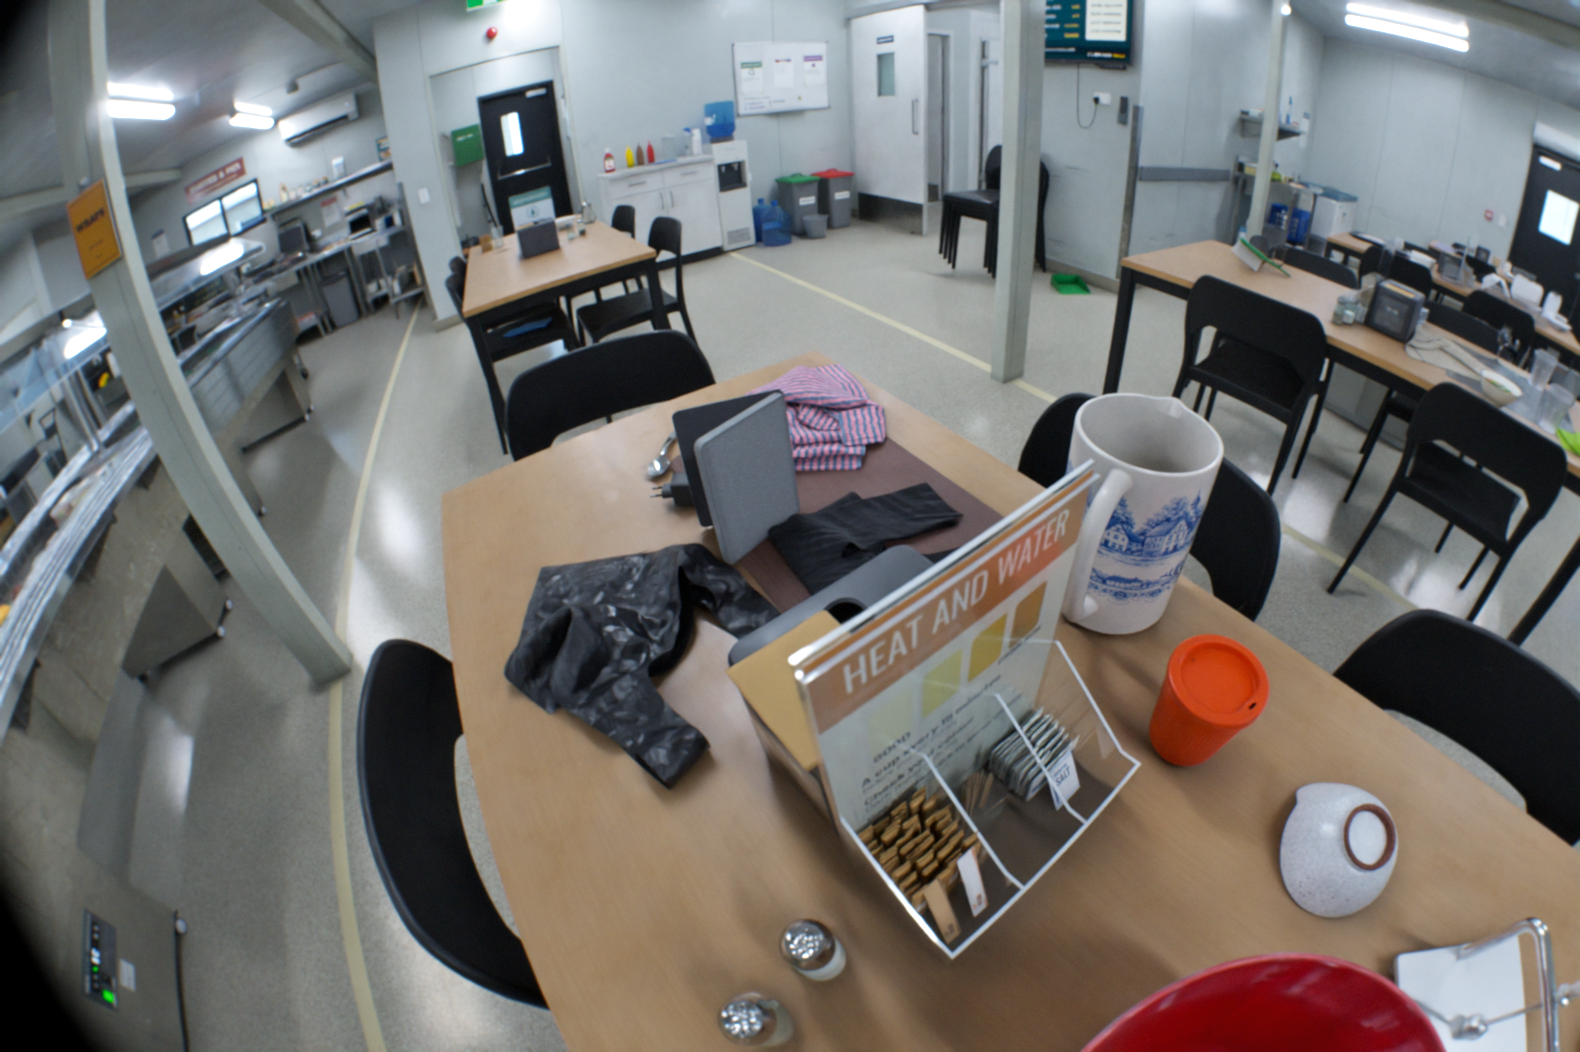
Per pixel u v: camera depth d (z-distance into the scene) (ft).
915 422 3.185
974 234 16.930
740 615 2.077
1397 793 1.293
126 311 1.602
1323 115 15.898
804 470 2.818
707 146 14.262
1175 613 2.046
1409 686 1.797
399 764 1.398
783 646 1.384
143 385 1.901
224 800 2.500
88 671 1.439
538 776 1.483
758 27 13.907
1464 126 11.634
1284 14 9.287
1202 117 11.453
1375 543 5.611
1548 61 6.084
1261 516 2.336
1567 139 8.329
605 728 1.598
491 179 17.917
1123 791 1.492
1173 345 10.129
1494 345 4.987
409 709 1.631
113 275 1.406
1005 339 8.311
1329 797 1.236
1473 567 4.630
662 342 3.966
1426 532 5.688
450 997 2.071
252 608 4.530
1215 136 12.174
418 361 10.907
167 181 7.546
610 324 7.321
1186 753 1.450
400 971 2.082
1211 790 1.453
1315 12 11.611
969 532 2.445
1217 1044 0.794
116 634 1.987
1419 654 1.742
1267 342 4.935
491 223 18.565
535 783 1.461
